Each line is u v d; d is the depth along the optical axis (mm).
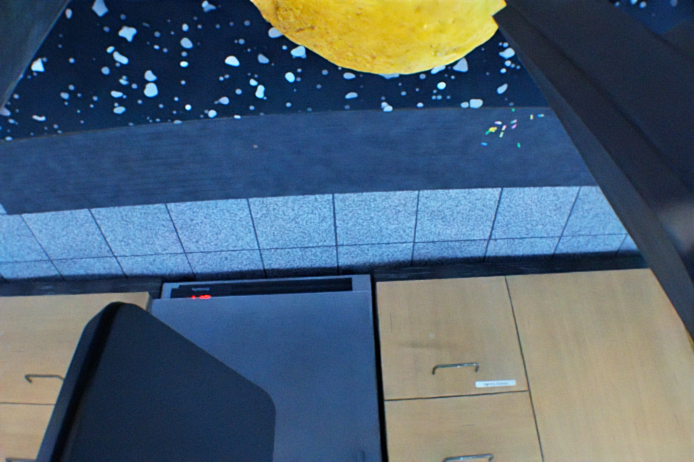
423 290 1444
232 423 77
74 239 1432
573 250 1555
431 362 1323
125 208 1347
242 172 1268
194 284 1544
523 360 1323
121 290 1557
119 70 174
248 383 85
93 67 172
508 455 1181
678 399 1232
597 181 60
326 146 1218
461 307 1410
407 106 193
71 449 55
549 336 1353
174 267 1549
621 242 1532
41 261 1503
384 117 1159
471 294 1432
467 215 1421
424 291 1442
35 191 1275
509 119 1169
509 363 1314
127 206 1342
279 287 1532
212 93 184
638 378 1273
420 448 1200
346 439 1222
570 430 1207
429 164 1270
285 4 140
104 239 1441
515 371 1301
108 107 185
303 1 136
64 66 170
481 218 1432
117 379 65
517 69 180
